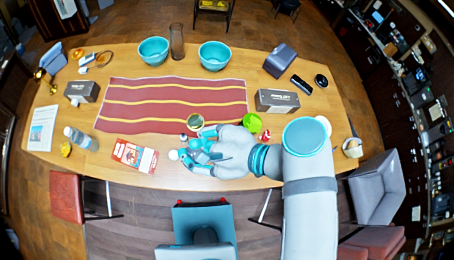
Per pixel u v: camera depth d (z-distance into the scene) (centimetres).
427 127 131.7
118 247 83.7
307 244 9.2
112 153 52.8
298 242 9.7
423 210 73.8
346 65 288.5
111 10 232.7
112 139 55.5
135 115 62.8
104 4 225.9
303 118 17.9
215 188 56.6
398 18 176.3
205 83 77.5
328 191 11.9
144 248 92.3
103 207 99.8
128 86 68.2
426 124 134.8
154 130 61.7
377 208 99.2
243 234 119.1
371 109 243.4
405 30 166.8
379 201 106.9
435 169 86.7
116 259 75.2
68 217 44.4
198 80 77.6
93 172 46.5
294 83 89.2
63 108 53.4
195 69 80.8
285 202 13.8
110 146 54.0
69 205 48.8
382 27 230.7
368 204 104.5
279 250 113.5
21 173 60.9
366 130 212.8
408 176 132.2
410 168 132.5
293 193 13.2
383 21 220.0
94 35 193.3
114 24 212.6
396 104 181.9
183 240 85.8
